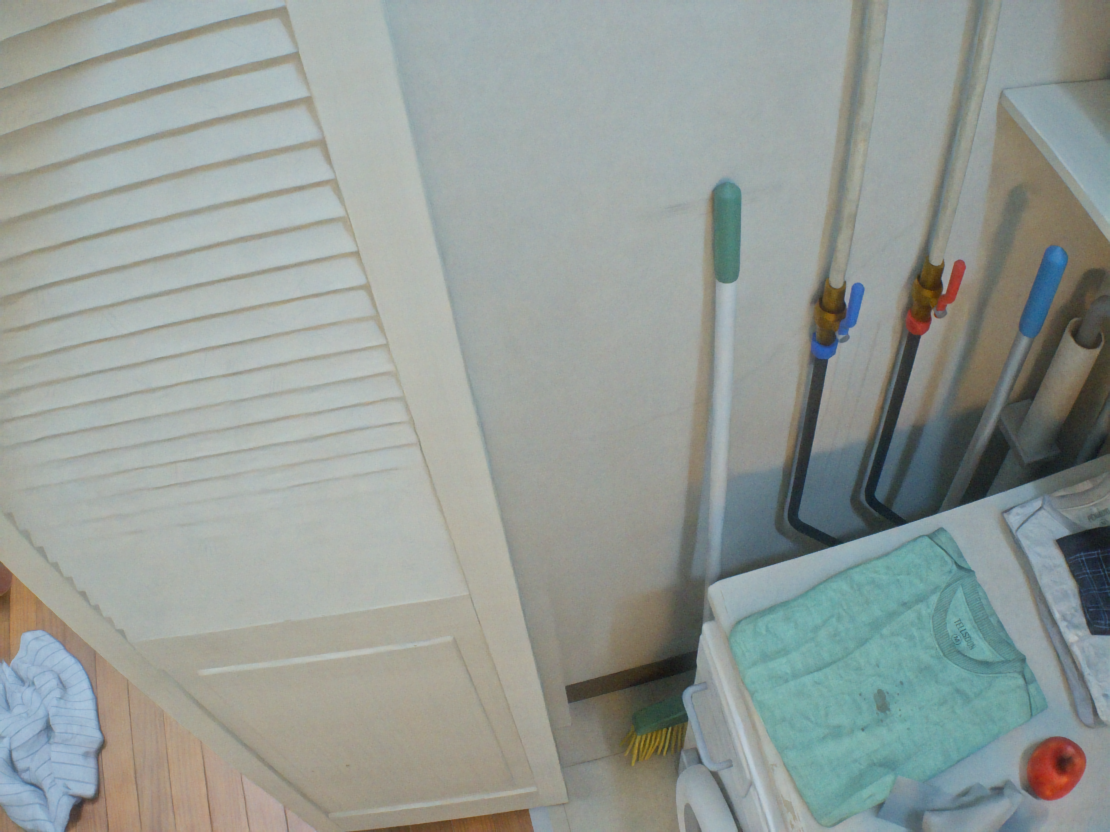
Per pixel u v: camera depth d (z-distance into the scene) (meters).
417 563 1.013
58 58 0.495
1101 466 1.171
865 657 1.063
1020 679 1.017
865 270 1.113
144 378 0.729
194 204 0.600
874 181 0.997
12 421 0.752
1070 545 1.056
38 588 0.950
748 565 1.674
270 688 1.227
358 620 1.088
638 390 1.202
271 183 0.598
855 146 0.902
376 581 1.038
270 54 0.521
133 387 0.731
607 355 1.135
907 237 1.081
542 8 0.760
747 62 0.843
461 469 0.872
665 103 0.865
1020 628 1.067
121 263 0.627
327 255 0.652
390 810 1.772
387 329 0.715
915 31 0.841
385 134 0.576
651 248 1.012
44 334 0.675
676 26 0.798
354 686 1.250
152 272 0.648
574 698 1.987
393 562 1.011
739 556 1.637
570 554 1.492
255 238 0.644
